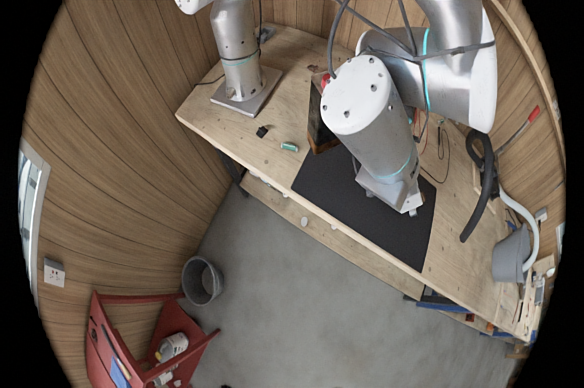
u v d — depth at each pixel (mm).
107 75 275
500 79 240
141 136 526
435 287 381
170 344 672
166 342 660
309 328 1102
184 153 822
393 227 437
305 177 484
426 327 1011
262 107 565
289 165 497
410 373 874
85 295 288
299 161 501
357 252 1041
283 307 1155
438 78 125
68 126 175
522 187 317
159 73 490
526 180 275
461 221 431
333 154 506
